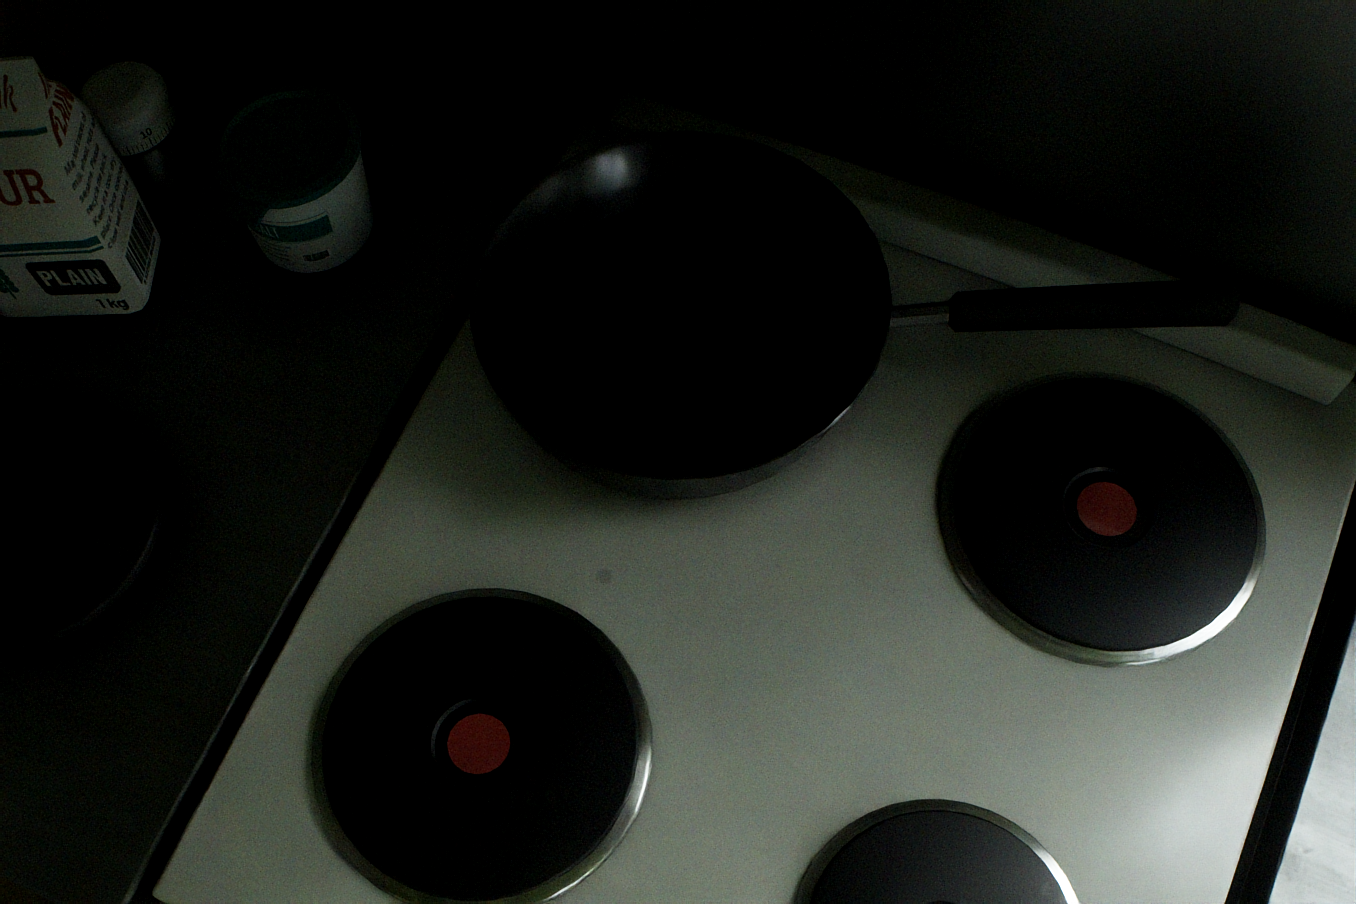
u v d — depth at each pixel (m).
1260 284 0.615
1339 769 0.601
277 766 0.618
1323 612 0.666
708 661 0.619
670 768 0.607
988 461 0.629
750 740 0.608
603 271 0.664
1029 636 0.609
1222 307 0.566
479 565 0.639
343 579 0.641
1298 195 0.555
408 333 0.690
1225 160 0.556
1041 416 0.634
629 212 0.673
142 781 0.633
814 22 0.586
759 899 0.589
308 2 0.700
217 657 0.647
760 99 0.649
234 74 0.746
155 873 0.635
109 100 0.669
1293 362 0.617
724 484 0.607
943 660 0.613
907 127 0.624
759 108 0.655
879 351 0.597
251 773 0.618
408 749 0.608
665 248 0.665
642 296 0.658
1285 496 0.625
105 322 0.704
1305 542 0.618
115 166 0.643
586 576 0.634
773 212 0.659
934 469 0.638
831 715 0.609
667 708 0.614
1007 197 0.639
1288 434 0.634
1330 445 0.631
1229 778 0.591
